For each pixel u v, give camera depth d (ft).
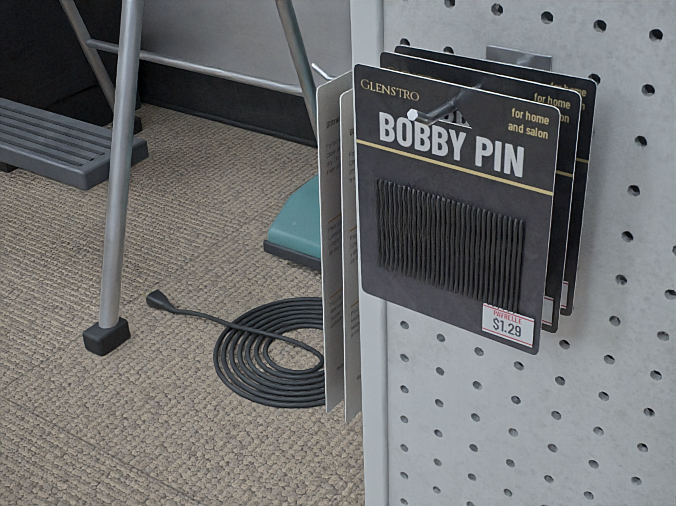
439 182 1.399
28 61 5.351
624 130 1.434
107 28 5.772
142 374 3.845
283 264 4.521
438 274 1.482
